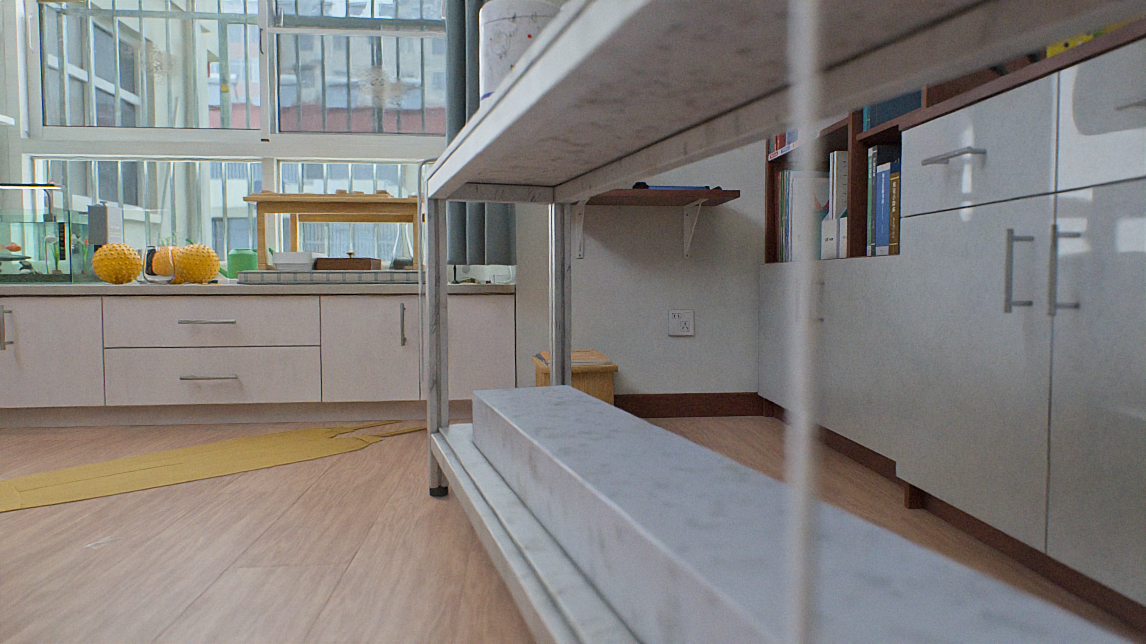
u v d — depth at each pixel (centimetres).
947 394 120.6
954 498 118.8
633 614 59.7
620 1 45.2
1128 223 84.5
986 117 110.1
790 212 212.6
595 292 224.5
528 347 223.3
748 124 79.8
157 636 88.4
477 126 92.1
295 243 250.0
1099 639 40.0
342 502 141.5
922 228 127.7
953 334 118.8
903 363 134.4
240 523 129.4
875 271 152.4
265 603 97.3
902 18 54.3
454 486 114.8
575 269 223.6
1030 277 100.8
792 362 199.2
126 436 201.8
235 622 91.9
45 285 207.2
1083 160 91.2
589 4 51.4
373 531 125.1
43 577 106.0
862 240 168.4
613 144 104.6
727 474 74.0
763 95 76.9
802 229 22.5
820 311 180.4
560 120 88.8
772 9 52.4
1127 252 84.7
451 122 203.6
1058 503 95.8
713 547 53.9
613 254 224.5
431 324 142.8
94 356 210.5
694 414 228.1
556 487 80.4
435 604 96.9
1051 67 96.1
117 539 121.5
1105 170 87.8
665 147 100.0
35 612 94.8
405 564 110.6
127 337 211.2
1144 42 82.2
